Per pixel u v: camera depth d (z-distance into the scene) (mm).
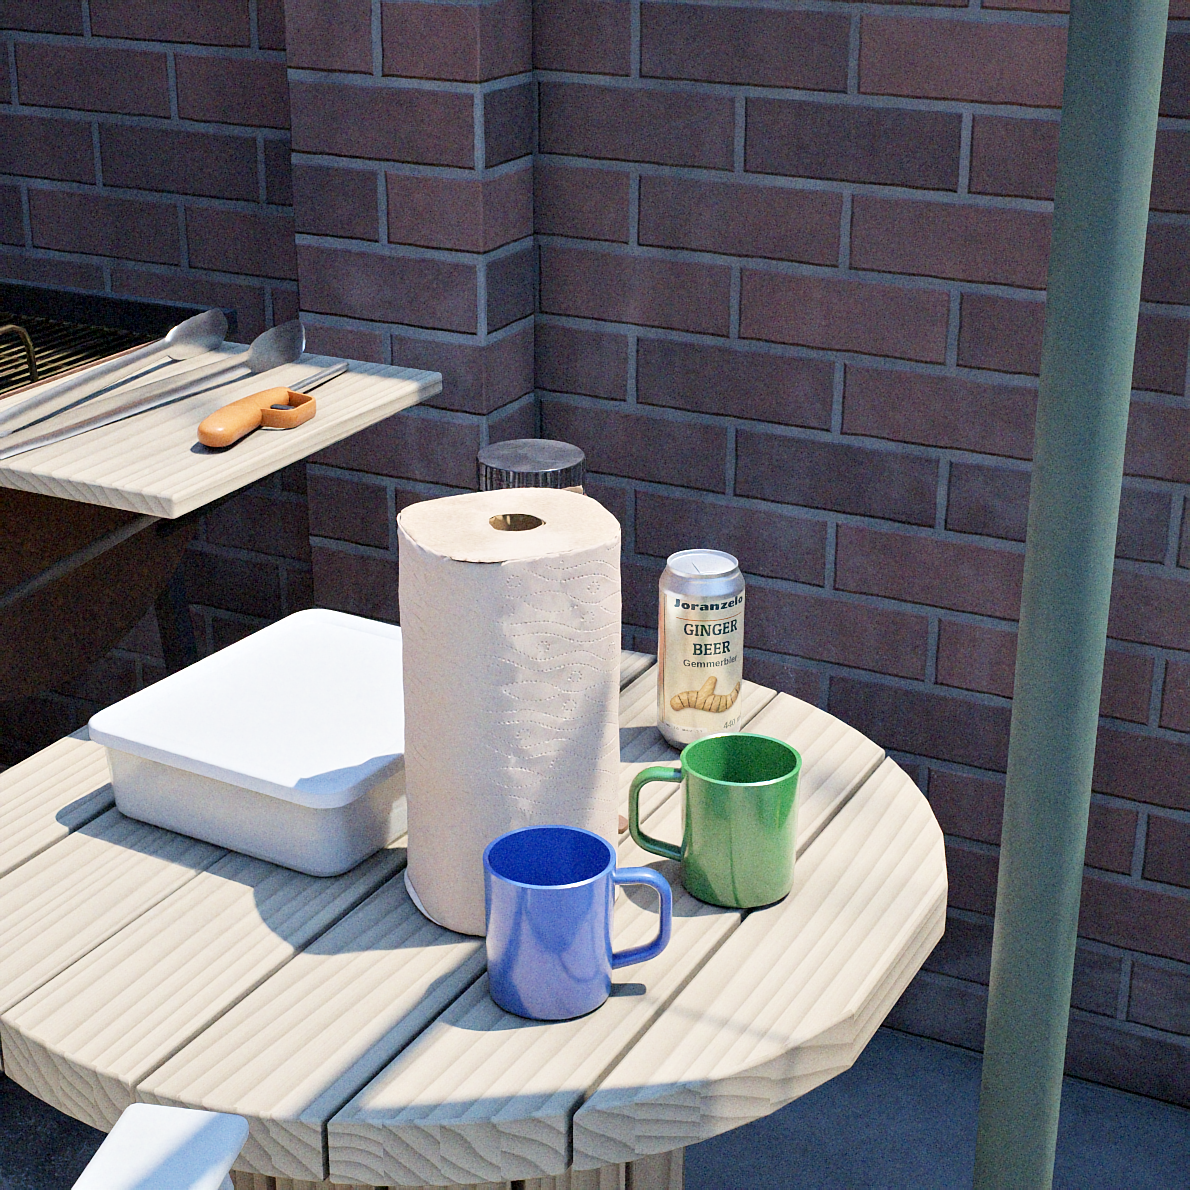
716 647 1618
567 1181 1471
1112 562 1127
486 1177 1221
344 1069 1255
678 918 1418
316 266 2247
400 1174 1217
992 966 1227
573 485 1673
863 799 1587
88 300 2208
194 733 1517
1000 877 1205
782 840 1419
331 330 2265
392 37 2116
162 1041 1279
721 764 1470
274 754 1486
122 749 1507
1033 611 1135
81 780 1606
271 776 1445
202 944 1383
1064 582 1120
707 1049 1277
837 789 1598
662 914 1313
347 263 2228
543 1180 1457
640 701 1751
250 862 1487
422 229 2173
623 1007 1316
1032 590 1133
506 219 2183
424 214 2166
